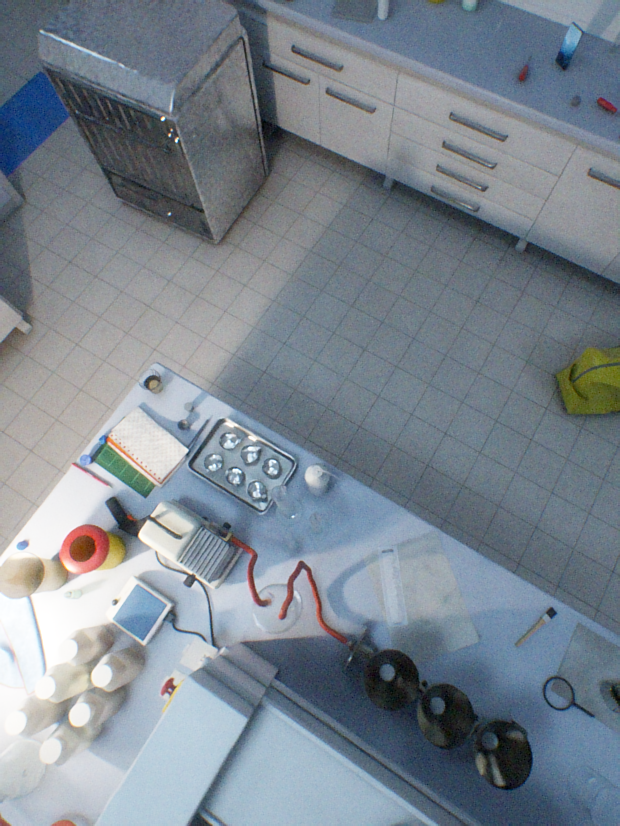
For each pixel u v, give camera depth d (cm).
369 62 236.7
